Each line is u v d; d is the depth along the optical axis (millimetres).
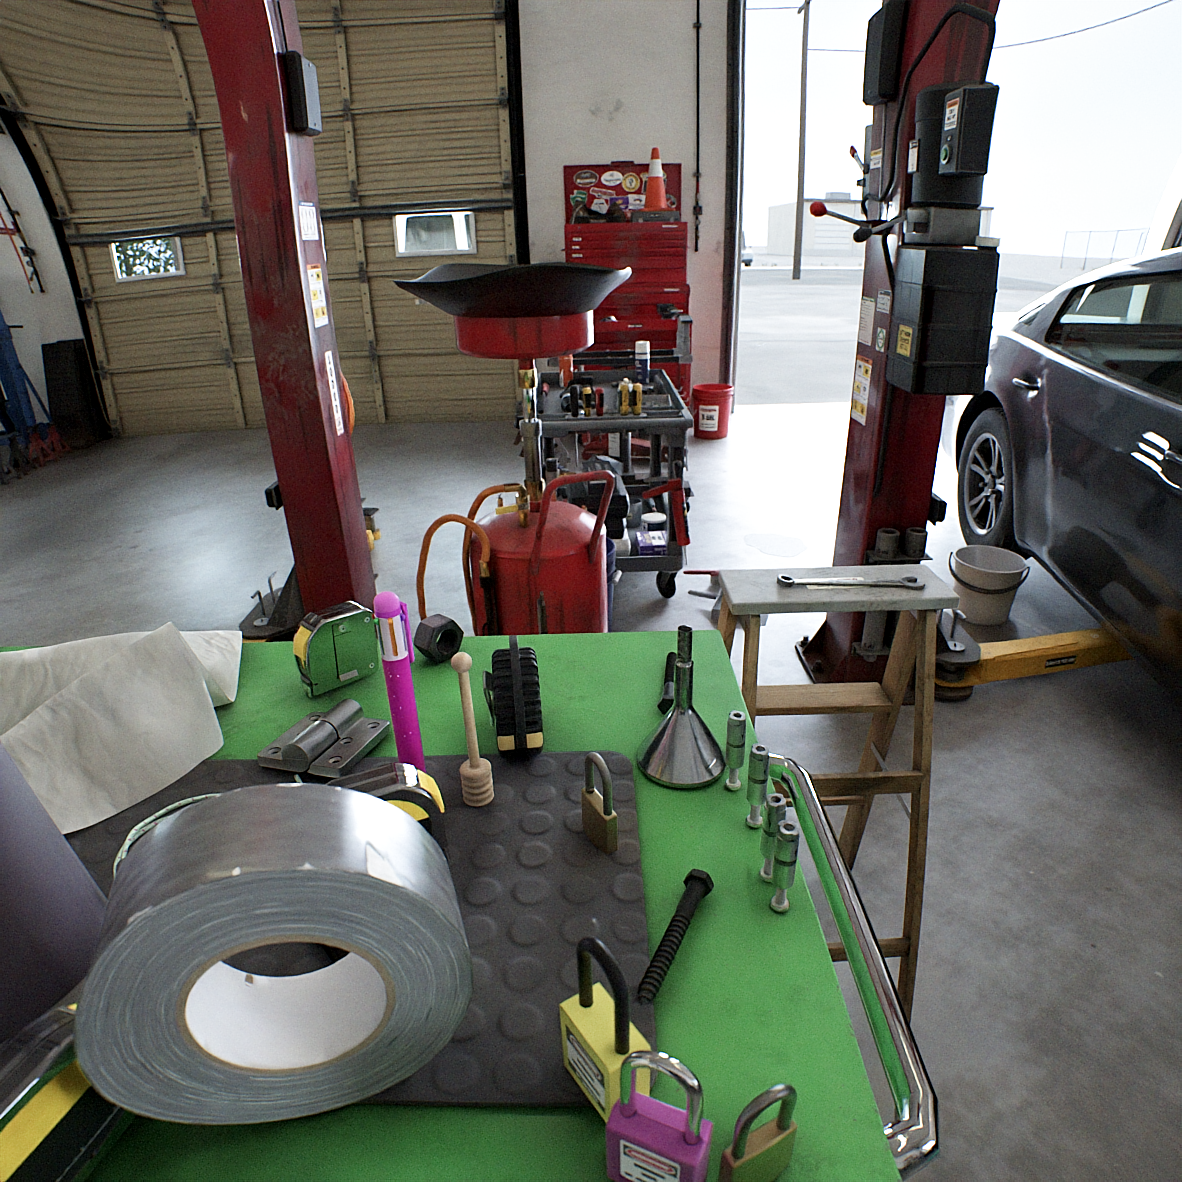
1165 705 2378
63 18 5270
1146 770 2085
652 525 3415
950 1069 1332
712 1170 291
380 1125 310
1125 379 2321
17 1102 264
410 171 5699
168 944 249
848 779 1268
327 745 539
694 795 508
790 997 368
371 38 5273
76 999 335
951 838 1902
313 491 2533
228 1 1932
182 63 5296
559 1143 304
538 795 504
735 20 5228
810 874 1816
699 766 514
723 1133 305
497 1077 327
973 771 2139
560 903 421
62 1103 278
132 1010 255
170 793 510
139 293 5969
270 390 2387
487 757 542
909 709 2435
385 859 279
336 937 272
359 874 264
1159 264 2337
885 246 1907
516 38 5308
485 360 6326
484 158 5668
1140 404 2183
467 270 2127
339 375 2604
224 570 3635
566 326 1799
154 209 5693
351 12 5200
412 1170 293
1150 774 2068
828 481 4693
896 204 1917
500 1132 308
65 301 6027
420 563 2073
